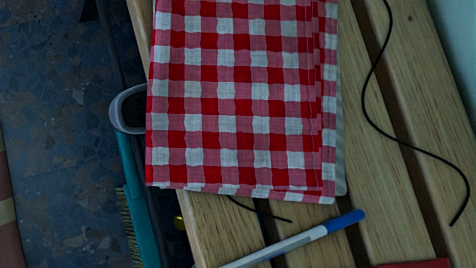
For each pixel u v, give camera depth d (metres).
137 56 0.861
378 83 0.423
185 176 0.374
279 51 0.394
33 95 0.841
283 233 0.380
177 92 0.385
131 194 0.757
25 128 0.832
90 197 0.817
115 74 0.708
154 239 0.752
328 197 0.378
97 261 0.801
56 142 0.830
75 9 0.870
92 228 0.809
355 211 0.378
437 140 0.397
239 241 0.377
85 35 0.863
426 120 0.400
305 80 0.392
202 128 0.381
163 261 0.665
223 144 0.379
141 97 0.684
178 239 0.812
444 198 0.390
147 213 0.757
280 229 0.380
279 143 0.382
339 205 0.406
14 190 0.814
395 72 0.405
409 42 0.410
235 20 0.397
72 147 0.830
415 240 0.383
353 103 0.399
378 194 0.388
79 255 0.801
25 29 0.860
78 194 0.817
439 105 0.402
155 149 0.375
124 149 0.760
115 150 0.832
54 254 0.800
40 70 0.849
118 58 0.709
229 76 0.389
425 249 0.382
